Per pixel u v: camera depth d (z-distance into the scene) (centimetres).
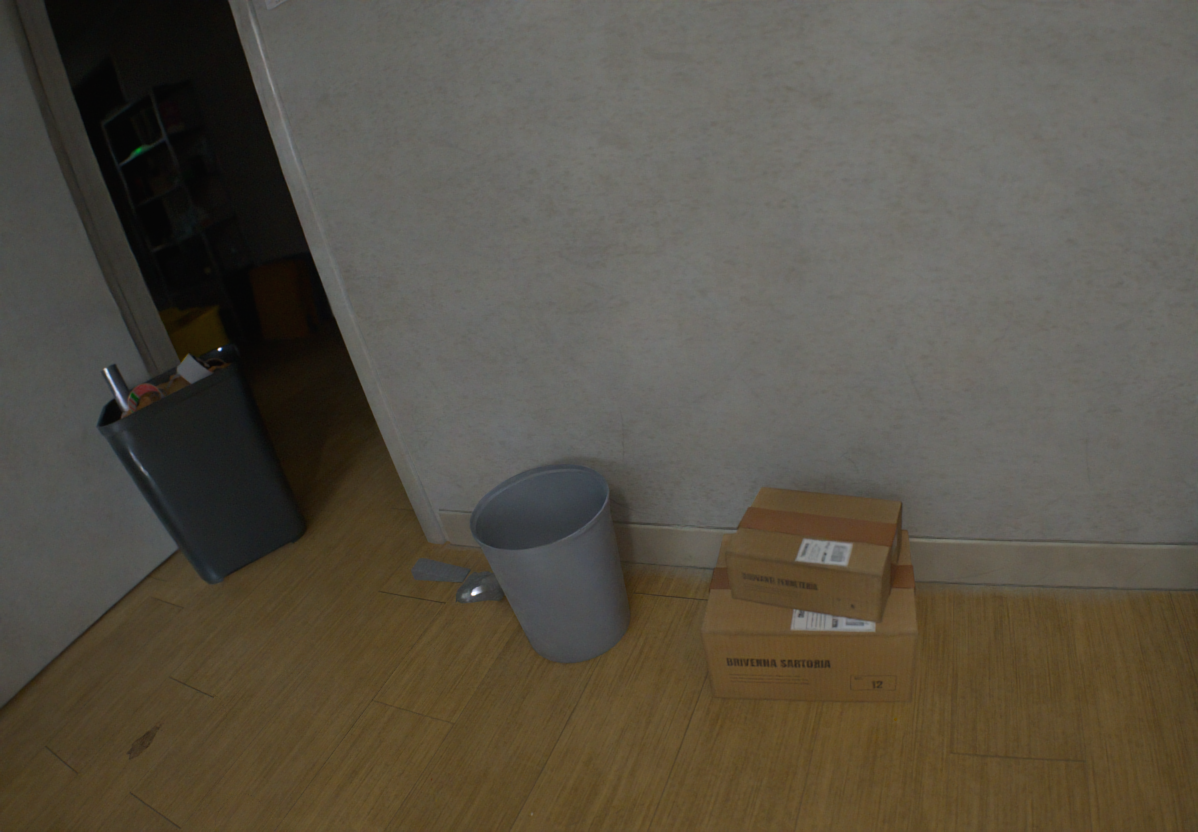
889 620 87.3
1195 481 83.8
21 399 135.3
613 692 106.8
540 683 111.6
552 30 85.5
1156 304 74.6
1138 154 66.5
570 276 106.2
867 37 72.4
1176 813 64.1
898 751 85.3
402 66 95.7
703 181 90.4
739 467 114.2
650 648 113.4
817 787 84.0
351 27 94.5
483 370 123.1
